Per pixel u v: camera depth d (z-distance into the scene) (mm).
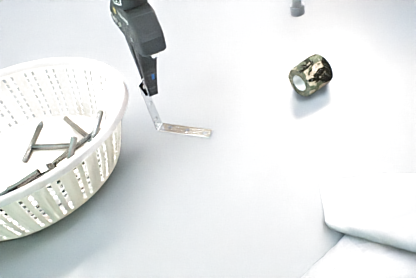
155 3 1041
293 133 643
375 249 474
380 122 622
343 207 529
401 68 693
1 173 715
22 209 551
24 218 566
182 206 590
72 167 539
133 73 848
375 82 683
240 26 887
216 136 673
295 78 691
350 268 448
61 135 753
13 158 736
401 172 555
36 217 617
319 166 589
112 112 704
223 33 882
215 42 865
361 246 479
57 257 574
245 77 764
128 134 721
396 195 515
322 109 666
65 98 763
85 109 761
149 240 562
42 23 1096
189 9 984
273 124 665
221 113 709
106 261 554
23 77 743
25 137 770
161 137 699
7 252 598
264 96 716
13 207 541
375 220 488
